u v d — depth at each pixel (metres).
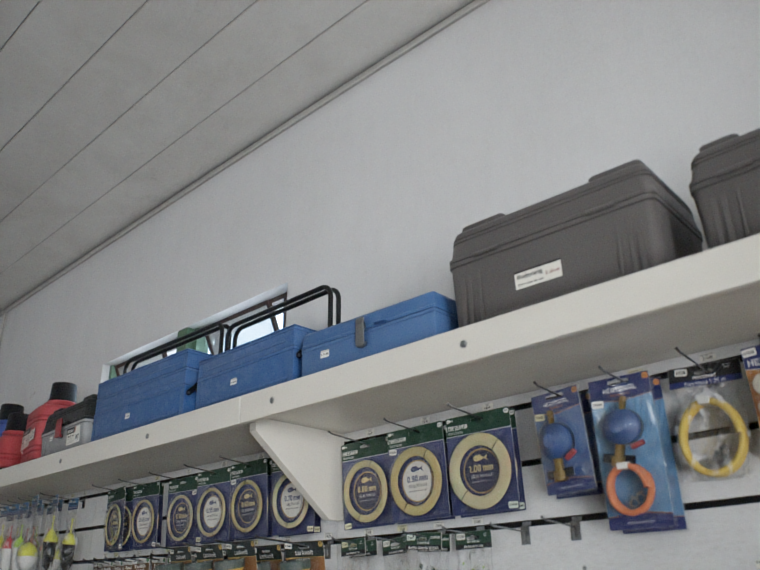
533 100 1.672
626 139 1.469
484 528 1.429
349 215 2.021
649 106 1.453
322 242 2.072
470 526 1.445
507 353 1.149
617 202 1.114
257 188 2.397
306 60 2.106
